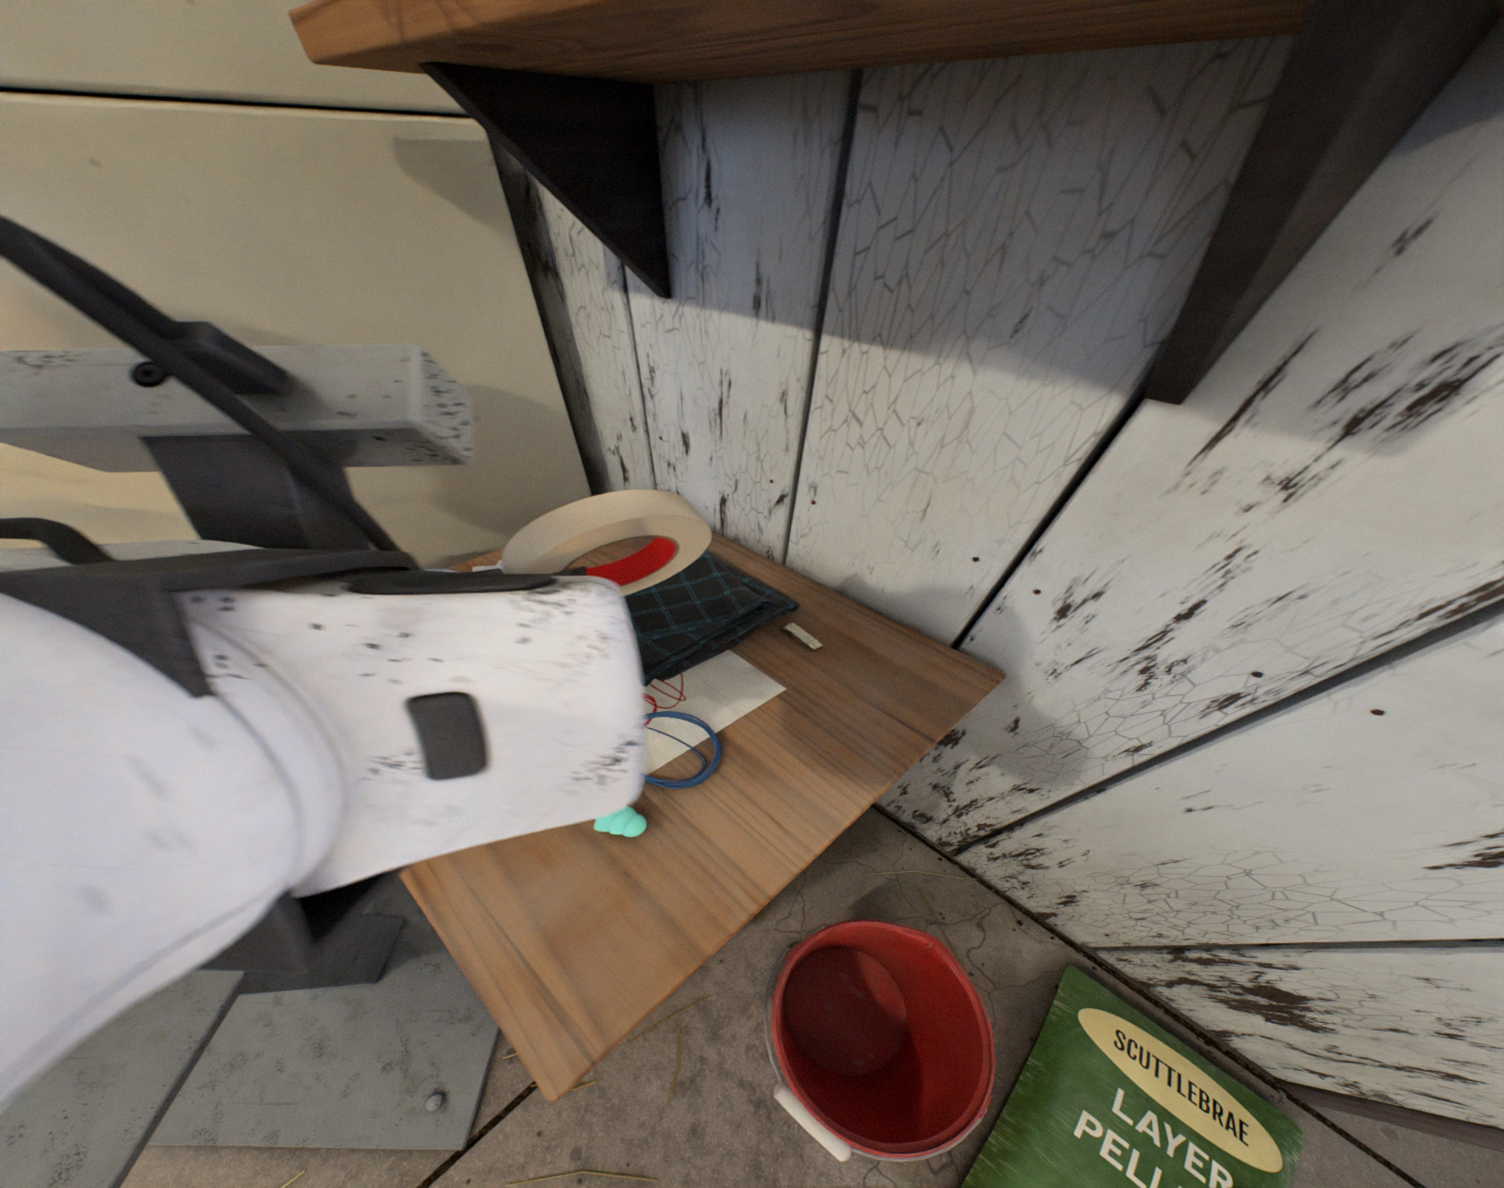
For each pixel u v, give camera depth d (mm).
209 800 63
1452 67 174
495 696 89
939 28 200
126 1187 610
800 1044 716
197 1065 684
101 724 57
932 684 501
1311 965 514
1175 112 230
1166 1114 617
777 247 391
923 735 456
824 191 344
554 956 325
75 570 63
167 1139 633
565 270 569
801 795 411
